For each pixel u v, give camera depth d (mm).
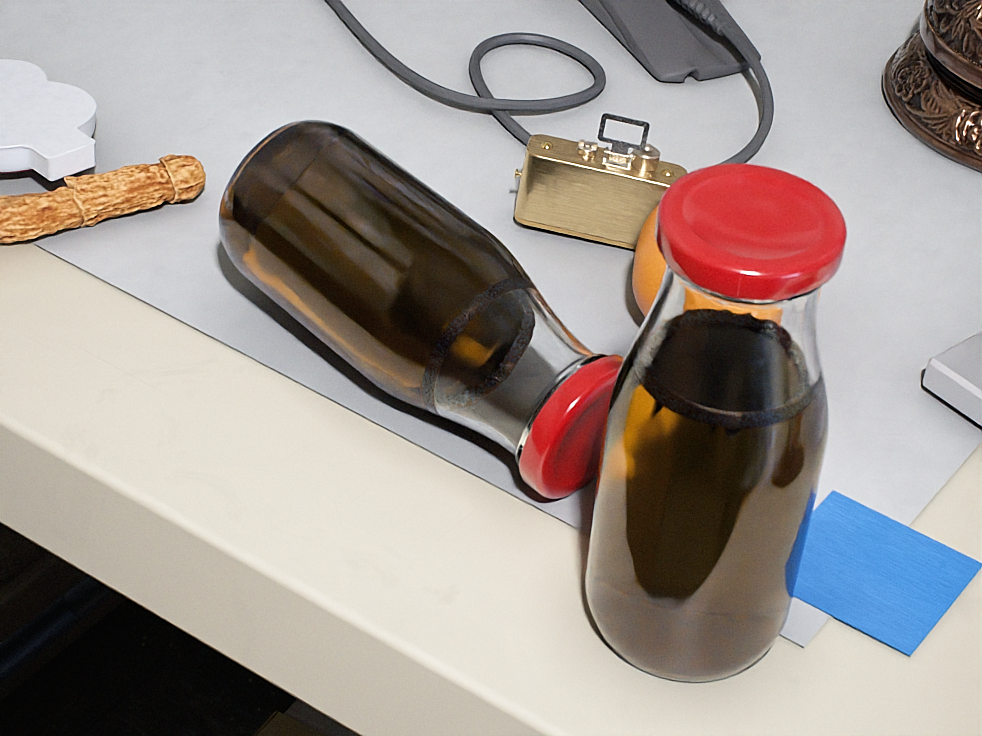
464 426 721
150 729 1616
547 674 644
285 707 1643
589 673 645
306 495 691
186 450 702
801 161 854
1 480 721
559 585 671
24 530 727
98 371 727
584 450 688
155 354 736
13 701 1625
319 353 742
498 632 655
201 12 897
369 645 655
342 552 674
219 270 771
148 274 766
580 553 683
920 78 876
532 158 787
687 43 894
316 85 864
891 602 676
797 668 654
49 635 1312
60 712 1621
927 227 828
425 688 650
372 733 674
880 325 781
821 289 793
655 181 784
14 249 772
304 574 665
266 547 673
